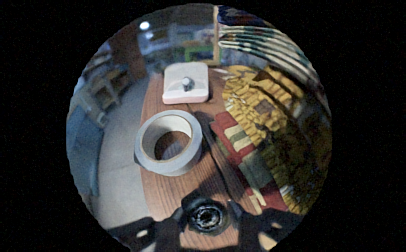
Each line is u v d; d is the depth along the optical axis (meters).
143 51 3.325
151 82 0.358
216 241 0.064
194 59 1.542
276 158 0.068
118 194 0.450
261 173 0.085
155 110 0.221
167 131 0.177
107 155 0.657
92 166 0.438
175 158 0.102
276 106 0.062
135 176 0.574
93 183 0.353
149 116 0.209
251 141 0.110
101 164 0.582
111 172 0.557
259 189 0.081
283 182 0.062
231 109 0.127
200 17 1.470
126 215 0.351
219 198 0.110
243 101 0.107
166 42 3.425
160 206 0.101
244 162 0.103
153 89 0.302
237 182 0.122
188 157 0.103
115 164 0.611
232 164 0.130
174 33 2.116
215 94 0.255
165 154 0.152
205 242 0.064
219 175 0.131
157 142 0.166
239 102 0.106
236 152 0.114
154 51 3.736
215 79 0.330
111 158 0.642
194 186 0.122
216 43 0.397
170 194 0.114
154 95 0.270
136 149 0.108
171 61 3.359
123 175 0.563
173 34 2.154
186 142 0.165
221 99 0.240
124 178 0.549
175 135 0.174
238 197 0.108
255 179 0.088
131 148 0.719
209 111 0.210
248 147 0.106
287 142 0.054
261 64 1.976
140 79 1.999
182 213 0.061
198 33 0.615
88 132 0.472
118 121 0.959
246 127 0.108
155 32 2.360
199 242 0.065
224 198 0.109
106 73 0.598
